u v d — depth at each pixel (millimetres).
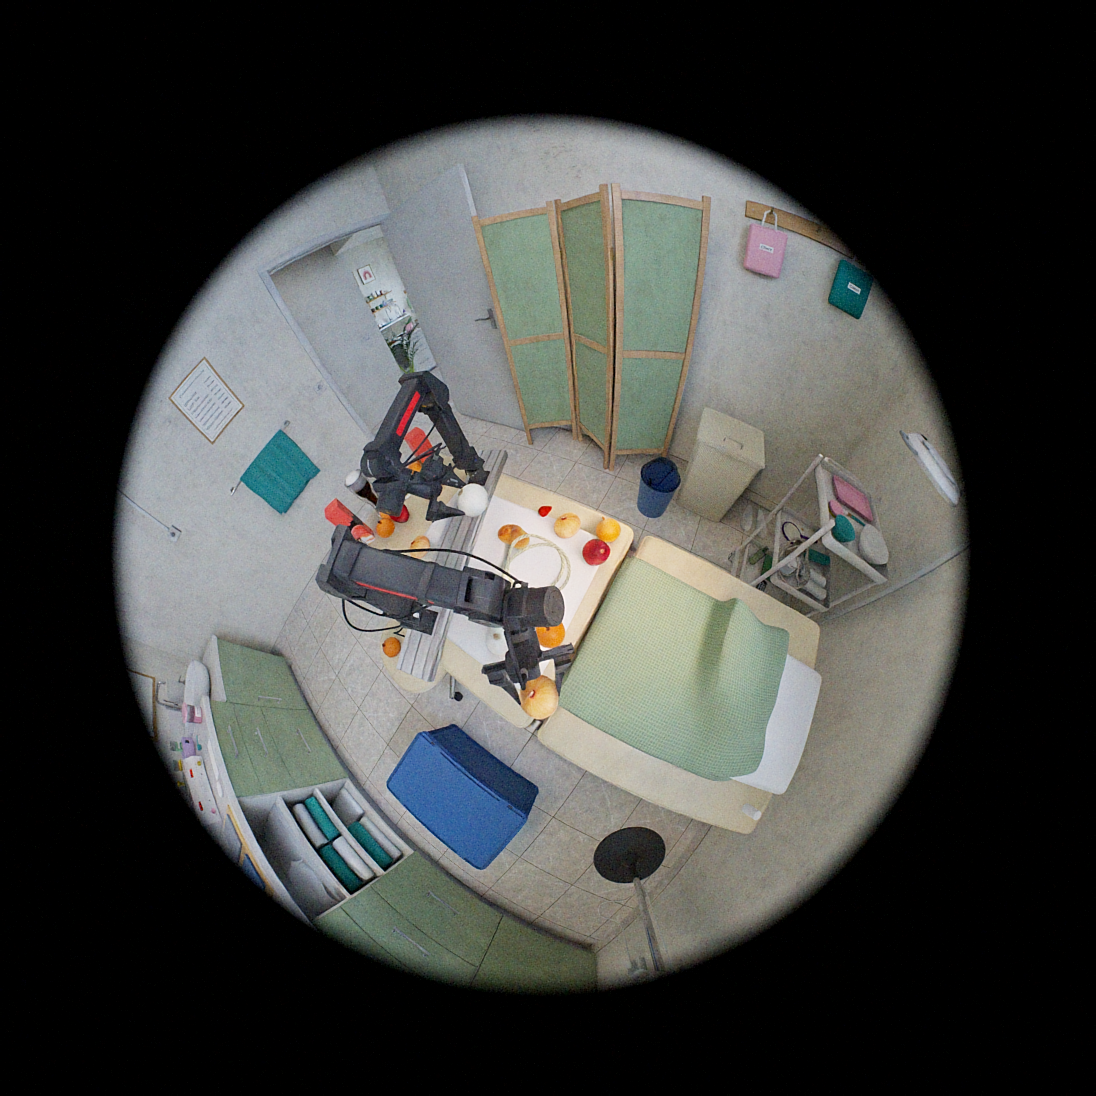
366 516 2009
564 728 546
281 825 394
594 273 742
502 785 854
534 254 794
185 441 489
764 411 982
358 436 1656
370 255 2475
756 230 285
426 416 2630
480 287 1070
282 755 693
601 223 497
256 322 555
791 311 493
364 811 827
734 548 1359
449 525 832
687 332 851
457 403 2339
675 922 304
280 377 901
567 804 909
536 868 736
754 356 795
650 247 535
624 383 1164
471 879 708
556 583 713
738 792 372
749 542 1186
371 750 1116
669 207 358
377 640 1452
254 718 711
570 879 682
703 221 365
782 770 324
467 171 422
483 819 693
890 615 353
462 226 701
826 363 541
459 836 656
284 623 1550
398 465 474
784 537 845
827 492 567
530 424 1856
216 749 359
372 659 1395
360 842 626
